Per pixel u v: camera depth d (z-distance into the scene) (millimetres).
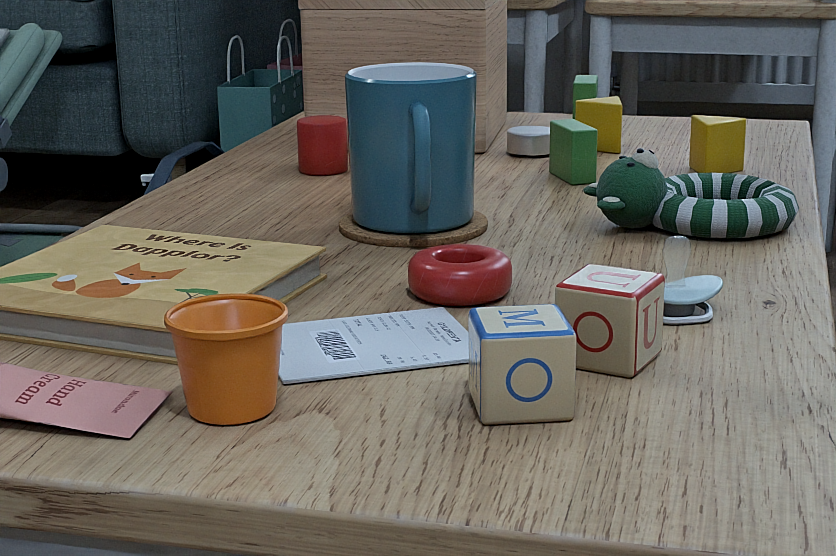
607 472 510
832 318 681
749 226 809
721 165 987
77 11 2423
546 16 2024
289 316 694
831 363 617
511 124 1198
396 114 799
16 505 518
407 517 479
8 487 517
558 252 800
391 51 1063
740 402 574
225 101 2406
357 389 595
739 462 517
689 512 478
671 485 499
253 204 927
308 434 549
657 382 598
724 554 451
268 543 495
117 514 508
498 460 522
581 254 796
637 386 594
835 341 649
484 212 895
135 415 563
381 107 801
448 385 598
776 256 785
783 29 1869
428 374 611
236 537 497
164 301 662
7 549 564
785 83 2925
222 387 549
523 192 948
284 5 2893
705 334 657
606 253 797
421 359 623
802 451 526
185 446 539
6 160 3131
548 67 3140
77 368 626
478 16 1042
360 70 849
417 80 869
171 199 944
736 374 606
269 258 732
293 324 674
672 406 571
